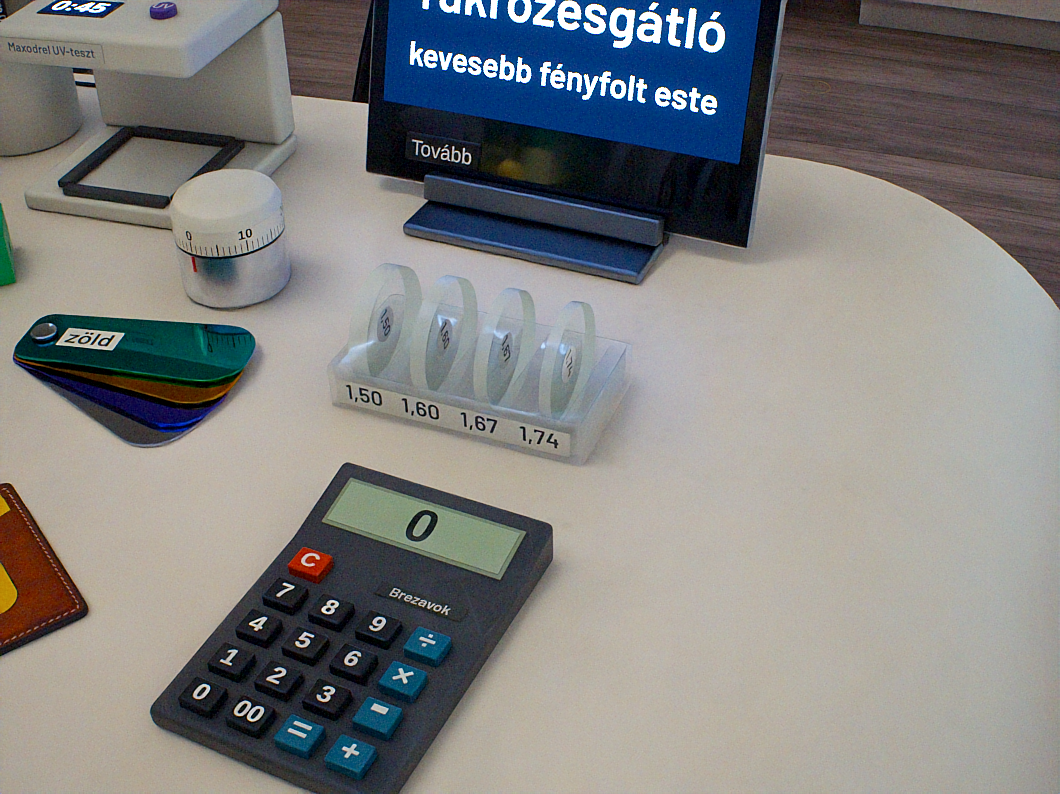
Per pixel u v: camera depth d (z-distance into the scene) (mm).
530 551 564
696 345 712
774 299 747
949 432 698
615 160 779
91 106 973
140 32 756
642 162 773
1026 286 857
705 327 725
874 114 2638
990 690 588
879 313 753
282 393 686
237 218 717
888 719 543
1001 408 742
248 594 555
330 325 734
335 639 535
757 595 573
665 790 491
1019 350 797
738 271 770
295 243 805
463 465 638
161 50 750
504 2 773
